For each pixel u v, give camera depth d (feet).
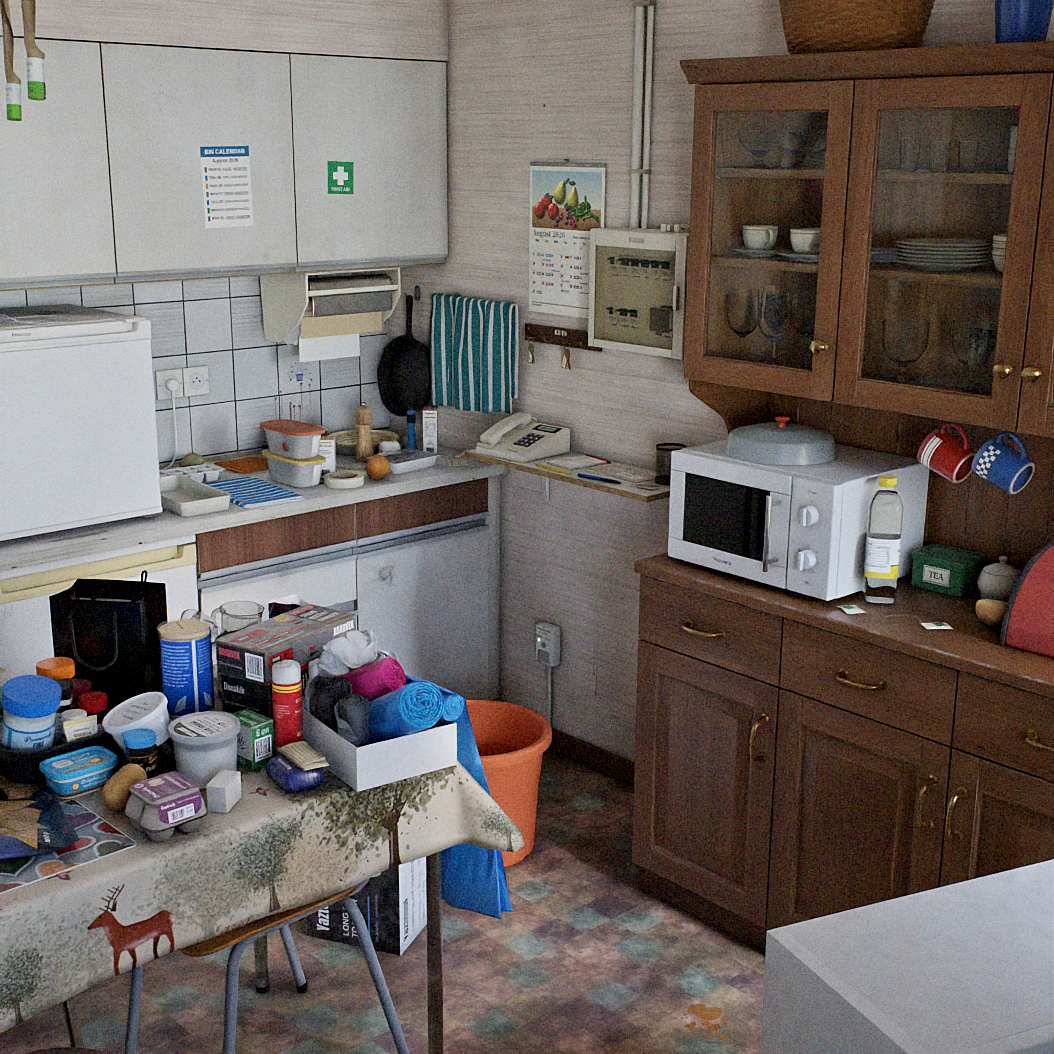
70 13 11.479
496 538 14.676
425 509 13.871
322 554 13.592
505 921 11.462
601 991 10.537
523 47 13.240
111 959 7.079
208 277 12.826
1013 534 10.329
